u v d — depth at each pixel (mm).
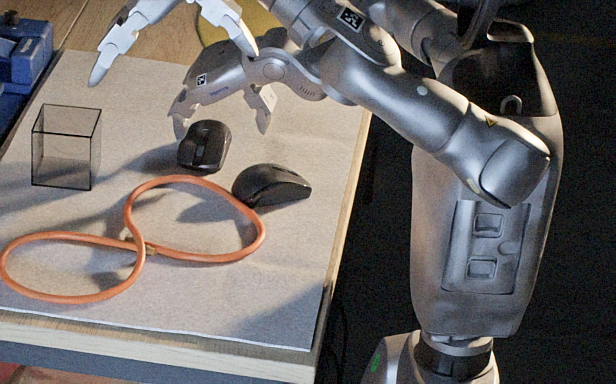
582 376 3404
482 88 1839
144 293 1952
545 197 1838
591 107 4403
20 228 2061
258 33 2562
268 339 1886
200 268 1995
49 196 2127
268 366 1861
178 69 2443
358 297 3612
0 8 2603
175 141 2260
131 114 2320
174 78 2418
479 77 1851
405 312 3572
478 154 1733
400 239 3817
